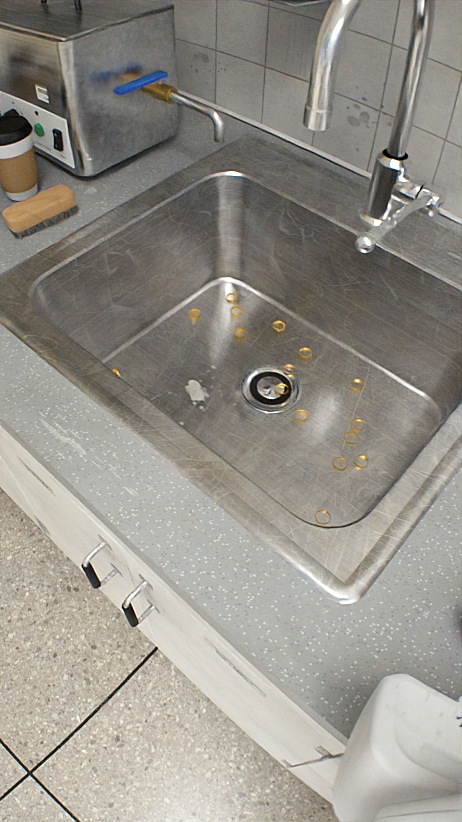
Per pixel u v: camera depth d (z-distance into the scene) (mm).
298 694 405
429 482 506
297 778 1113
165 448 520
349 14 407
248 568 459
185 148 830
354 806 215
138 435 530
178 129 864
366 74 691
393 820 157
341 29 415
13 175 704
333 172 794
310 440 747
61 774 1100
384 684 255
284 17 706
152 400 781
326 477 715
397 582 455
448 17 558
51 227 714
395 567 463
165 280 834
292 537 473
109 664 1245
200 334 856
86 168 746
